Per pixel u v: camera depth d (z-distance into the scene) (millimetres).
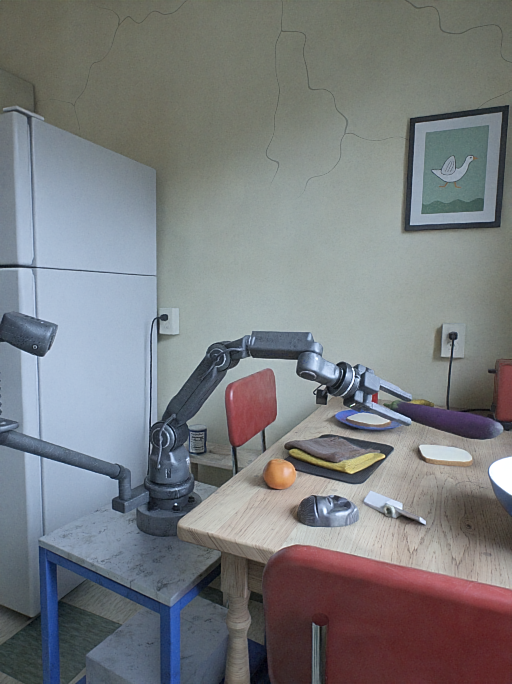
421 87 1564
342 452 992
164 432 985
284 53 1747
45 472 1522
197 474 2038
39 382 1487
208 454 1863
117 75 2068
